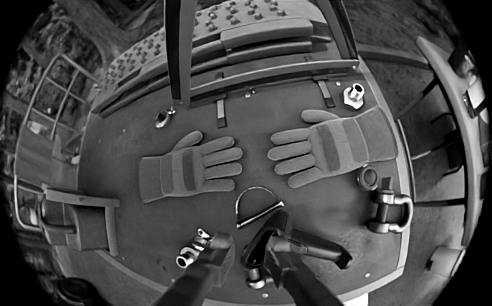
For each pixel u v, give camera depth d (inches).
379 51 31.16
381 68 33.84
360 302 7.70
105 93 15.35
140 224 11.56
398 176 7.58
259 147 11.09
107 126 17.83
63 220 6.90
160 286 9.11
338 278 6.67
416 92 27.63
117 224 12.28
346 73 11.09
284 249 3.87
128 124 15.99
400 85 30.38
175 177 10.56
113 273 34.35
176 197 11.48
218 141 10.98
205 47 11.82
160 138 13.69
